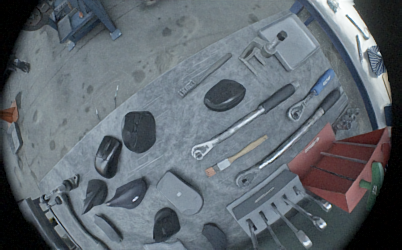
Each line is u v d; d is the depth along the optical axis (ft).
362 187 0.439
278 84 1.050
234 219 1.008
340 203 0.515
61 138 3.710
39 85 3.792
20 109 3.757
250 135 1.035
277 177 0.979
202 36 3.826
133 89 3.766
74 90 3.773
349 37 0.944
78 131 3.720
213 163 1.027
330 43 3.849
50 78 3.799
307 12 3.902
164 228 0.857
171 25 3.845
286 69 1.035
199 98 1.046
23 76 3.819
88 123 3.730
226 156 1.029
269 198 0.832
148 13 3.870
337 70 3.803
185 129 1.037
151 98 1.046
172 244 0.942
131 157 1.029
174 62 3.793
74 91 3.772
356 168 0.628
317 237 0.688
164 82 1.051
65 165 1.023
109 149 0.940
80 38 3.805
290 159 1.026
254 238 0.567
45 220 1.127
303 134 0.965
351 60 0.949
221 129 1.037
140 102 1.045
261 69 1.055
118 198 0.800
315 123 1.038
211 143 0.984
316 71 1.057
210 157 1.029
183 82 1.050
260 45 0.806
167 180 0.940
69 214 0.950
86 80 3.784
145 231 1.002
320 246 0.606
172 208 1.013
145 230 1.003
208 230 0.950
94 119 3.735
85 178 1.020
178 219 0.994
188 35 3.828
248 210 0.858
